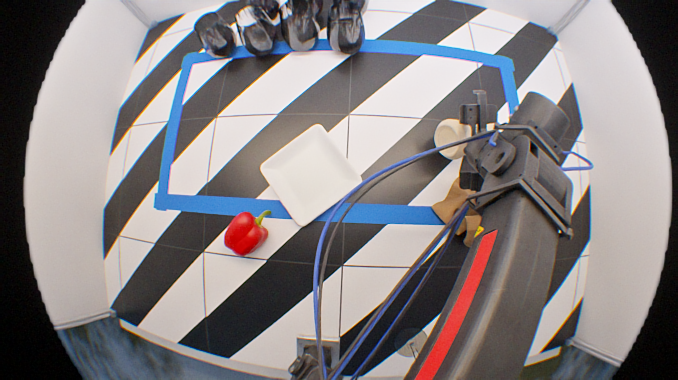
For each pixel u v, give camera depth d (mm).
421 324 475
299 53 545
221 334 483
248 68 546
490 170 198
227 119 533
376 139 518
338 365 173
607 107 394
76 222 409
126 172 531
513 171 168
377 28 548
